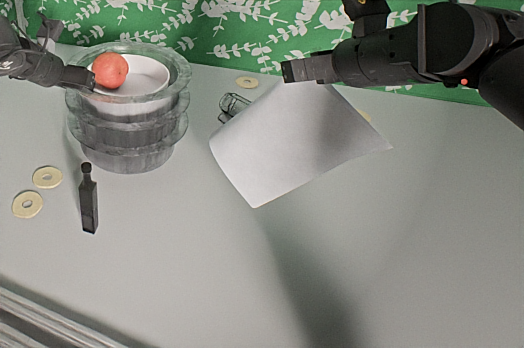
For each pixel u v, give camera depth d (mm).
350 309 574
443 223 693
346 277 617
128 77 940
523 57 256
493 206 718
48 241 711
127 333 564
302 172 559
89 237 713
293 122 545
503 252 638
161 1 1241
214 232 706
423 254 643
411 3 960
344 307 577
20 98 1153
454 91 999
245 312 580
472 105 990
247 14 1142
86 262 669
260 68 1193
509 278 600
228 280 625
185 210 754
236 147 607
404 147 871
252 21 1144
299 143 550
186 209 756
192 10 1209
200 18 1209
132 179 835
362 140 512
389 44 346
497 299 574
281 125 555
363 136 510
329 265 637
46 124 1031
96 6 1352
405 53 329
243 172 608
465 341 528
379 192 763
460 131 906
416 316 560
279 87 550
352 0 404
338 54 421
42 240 713
